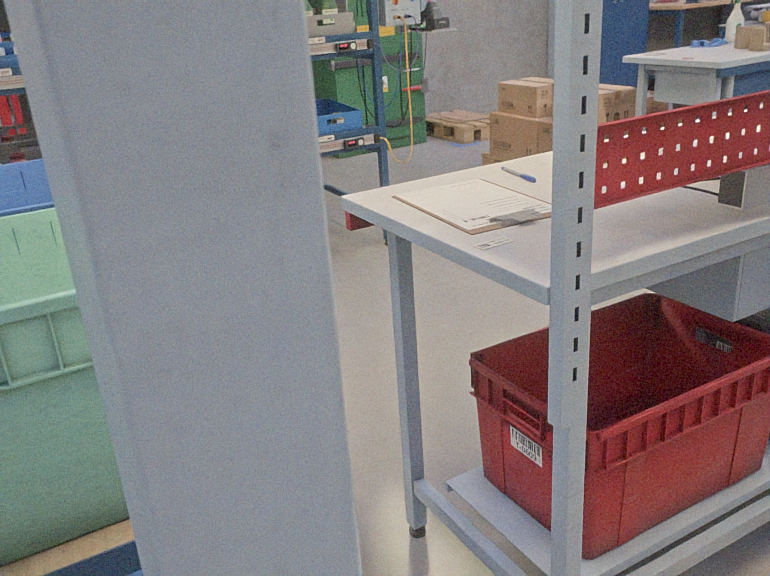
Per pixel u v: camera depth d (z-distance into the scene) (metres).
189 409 0.514
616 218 1.355
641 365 1.973
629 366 1.950
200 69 0.450
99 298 0.464
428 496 1.783
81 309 0.596
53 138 0.462
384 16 3.641
